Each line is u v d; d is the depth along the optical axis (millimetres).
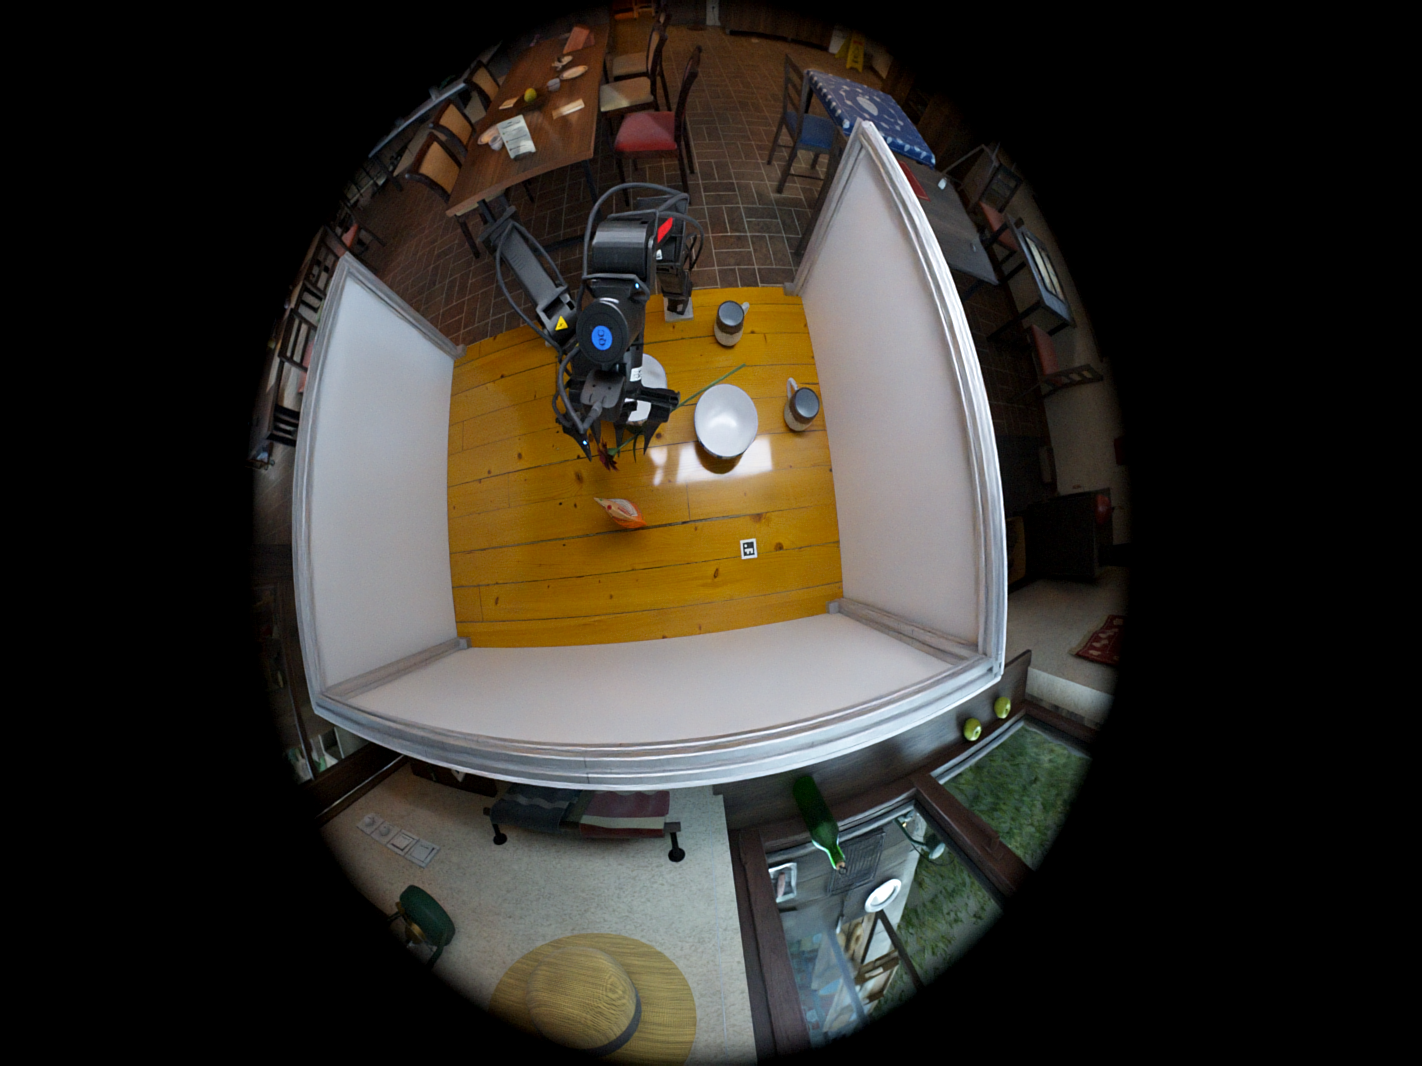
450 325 1741
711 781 290
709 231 1756
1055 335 1320
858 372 641
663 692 516
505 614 843
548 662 707
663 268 544
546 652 788
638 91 1310
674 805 770
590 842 633
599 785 290
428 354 731
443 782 750
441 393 814
